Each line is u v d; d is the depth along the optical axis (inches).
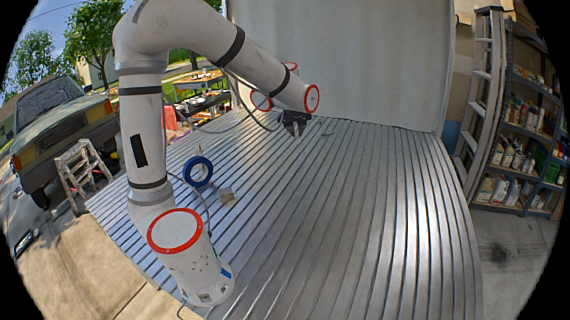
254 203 28.12
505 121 40.42
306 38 47.52
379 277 17.15
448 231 20.57
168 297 41.89
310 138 44.42
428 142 40.49
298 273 18.75
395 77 43.07
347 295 16.07
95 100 80.52
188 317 37.76
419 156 35.75
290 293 16.86
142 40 9.63
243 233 23.62
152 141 14.57
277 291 17.11
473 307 10.62
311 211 26.26
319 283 17.57
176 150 43.14
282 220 25.22
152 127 14.30
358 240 21.58
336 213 25.60
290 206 27.30
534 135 33.66
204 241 13.99
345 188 29.71
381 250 19.94
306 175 33.16
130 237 22.41
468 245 17.38
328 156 37.71
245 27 52.47
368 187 29.45
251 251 21.35
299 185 31.79
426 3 30.66
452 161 69.09
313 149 41.21
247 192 30.77
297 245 21.81
